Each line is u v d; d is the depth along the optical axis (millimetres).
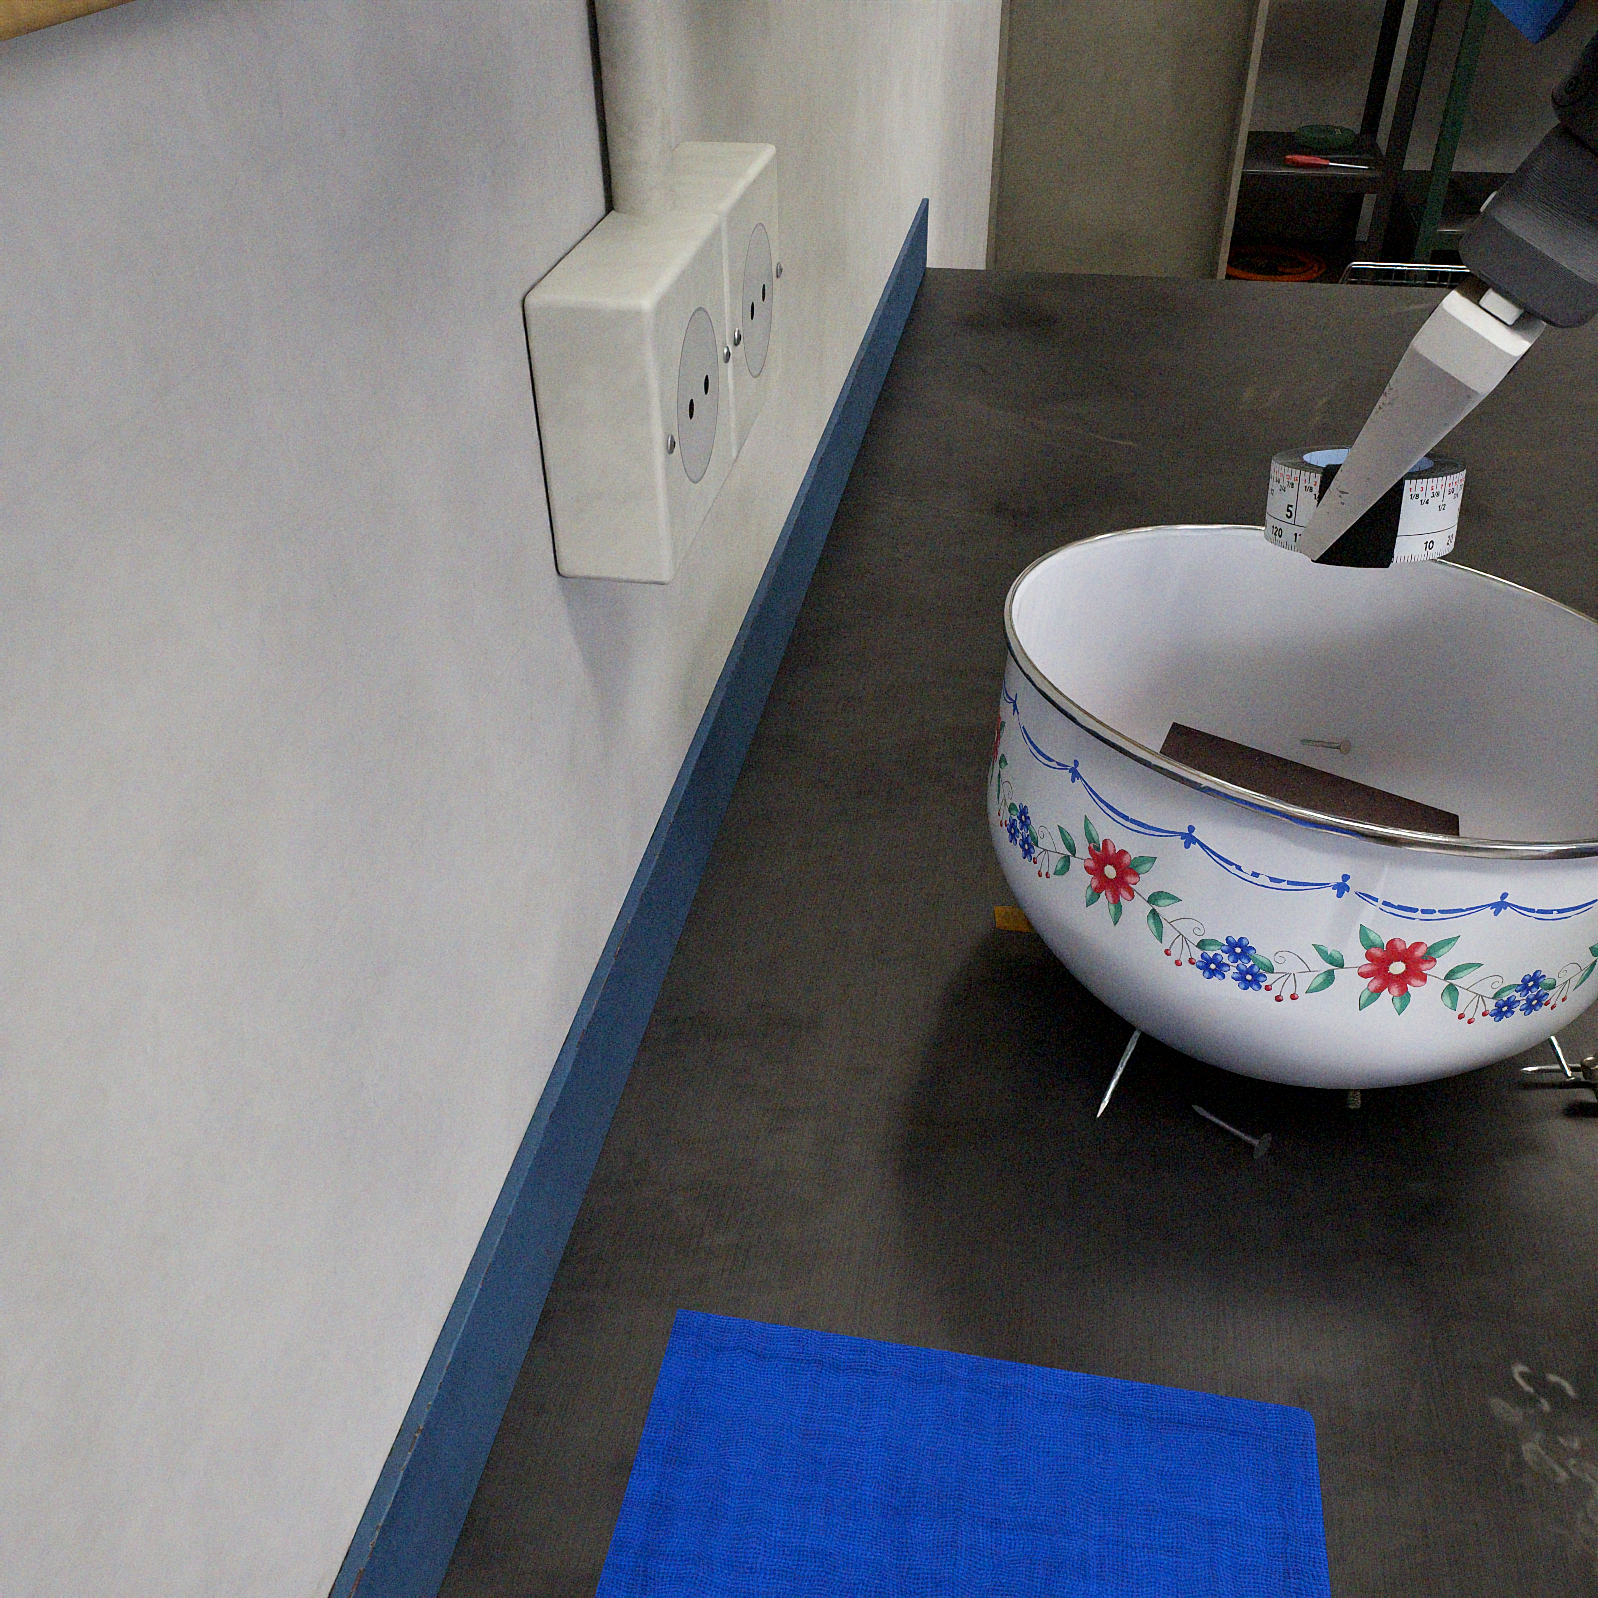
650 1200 504
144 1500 261
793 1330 462
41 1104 222
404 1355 375
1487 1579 399
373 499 311
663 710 570
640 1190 507
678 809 586
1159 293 1254
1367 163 3686
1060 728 467
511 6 357
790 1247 488
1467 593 583
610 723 501
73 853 224
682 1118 533
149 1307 257
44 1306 228
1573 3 372
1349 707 630
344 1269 334
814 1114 533
